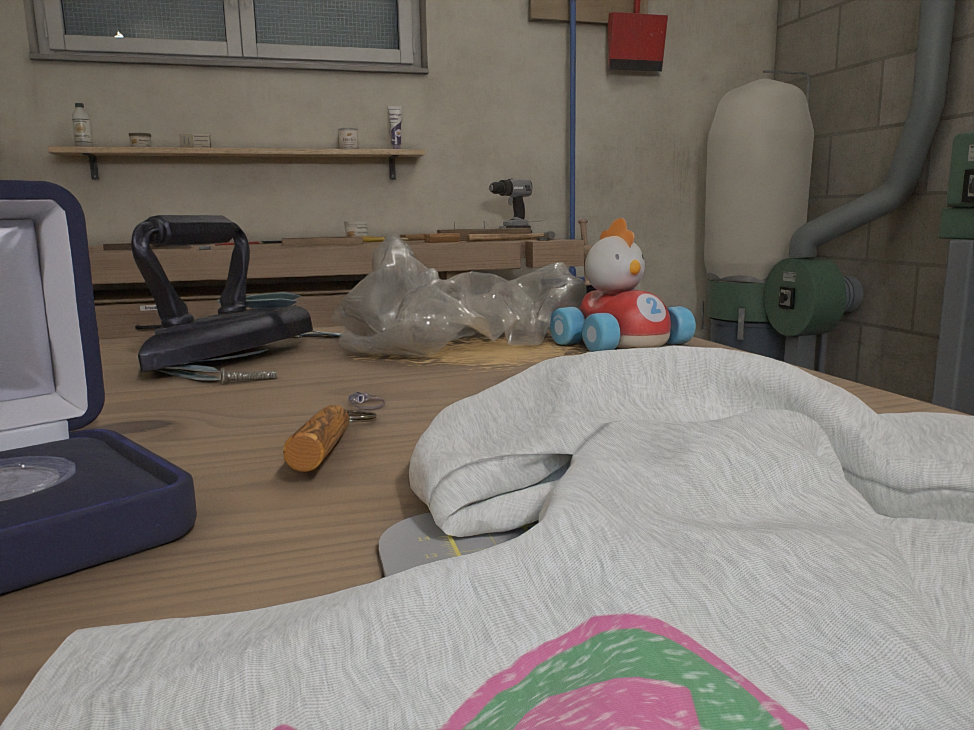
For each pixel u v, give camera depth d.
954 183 2.157
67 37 2.693
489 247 2.486
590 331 0.558
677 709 0.122
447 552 0.231
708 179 3.128
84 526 0.224
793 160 2.919
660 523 0.174
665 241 3.403
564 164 3.201
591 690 0.129
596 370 0.253
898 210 2.779
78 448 0.285
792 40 3.264
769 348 3.100
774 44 3.369
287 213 2.924
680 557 0.157
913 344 2.757
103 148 2.581
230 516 0.269
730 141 2.958
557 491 0.176
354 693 0.143
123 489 0.245
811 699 0.129
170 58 2.816
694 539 0.164
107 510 0.228
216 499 0.286
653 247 3.392
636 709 0.120
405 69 2.921
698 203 3.413
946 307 2.200
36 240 0.300
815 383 0.239
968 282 2.131
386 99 2.947
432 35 2.949
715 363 0.252
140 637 0.174
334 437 0.318
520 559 0.153
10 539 0.211
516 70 3.068
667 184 3.352
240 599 0.211
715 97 3.337
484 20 2.994
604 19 3.089
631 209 3.326
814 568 0.154
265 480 0.305
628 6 3.107
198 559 0.236
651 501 0.185
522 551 0.154
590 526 0.157
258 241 2.913
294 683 0.144
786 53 3.307
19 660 0.183
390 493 0.289
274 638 0.154
